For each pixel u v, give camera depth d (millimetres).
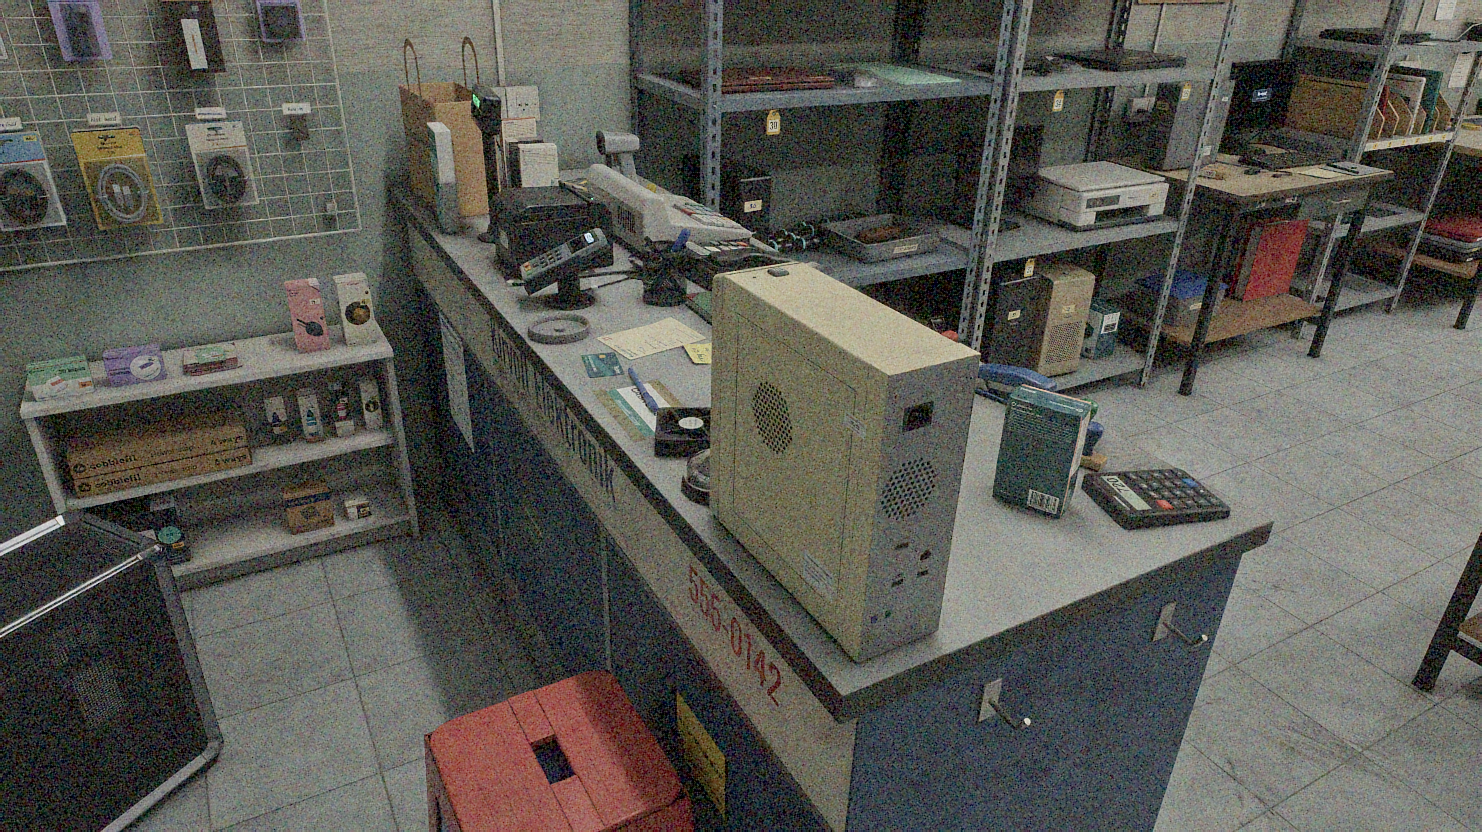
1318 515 2832
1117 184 3155
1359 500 2915
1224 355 3895
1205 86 3353
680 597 1254
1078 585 1011
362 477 2655
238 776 1864
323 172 2275
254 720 1993
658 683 1407
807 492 900
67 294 2147
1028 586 1007
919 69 2834
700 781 1330
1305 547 2680
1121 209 3309
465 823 1171
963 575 1021
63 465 2204
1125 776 1249
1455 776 1958
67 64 1980
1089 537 1092
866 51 2919
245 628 2245
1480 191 5205
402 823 1779
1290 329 4178
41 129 2003
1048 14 3211
